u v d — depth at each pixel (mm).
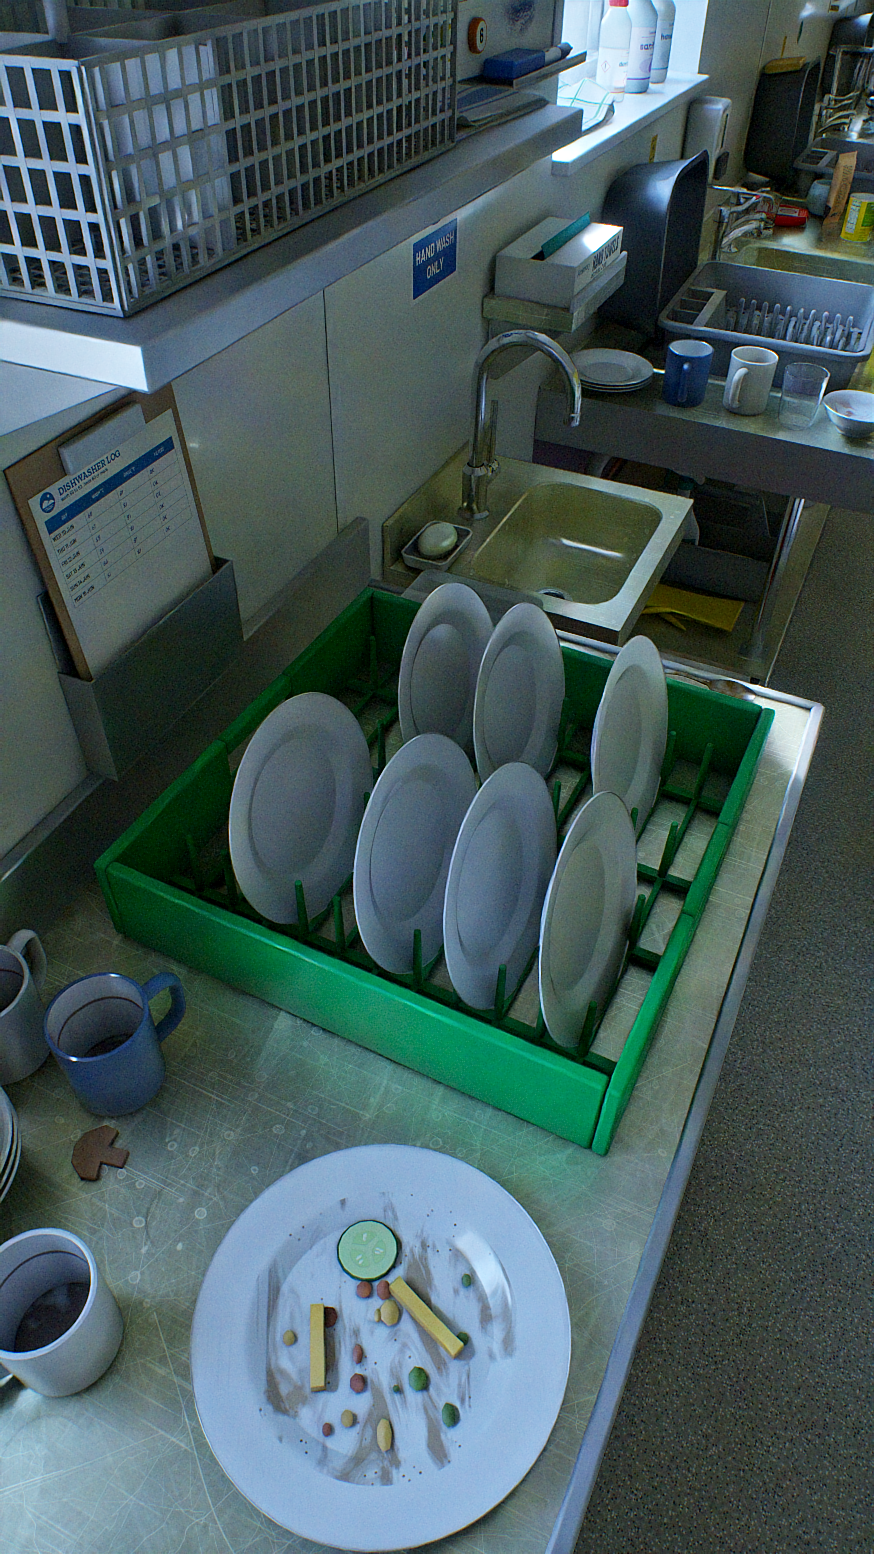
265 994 902
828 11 3569
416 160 737
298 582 1227
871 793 2403
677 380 1790
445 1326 701
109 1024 862
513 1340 697
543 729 1112
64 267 559
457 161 753
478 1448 647
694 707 1099
